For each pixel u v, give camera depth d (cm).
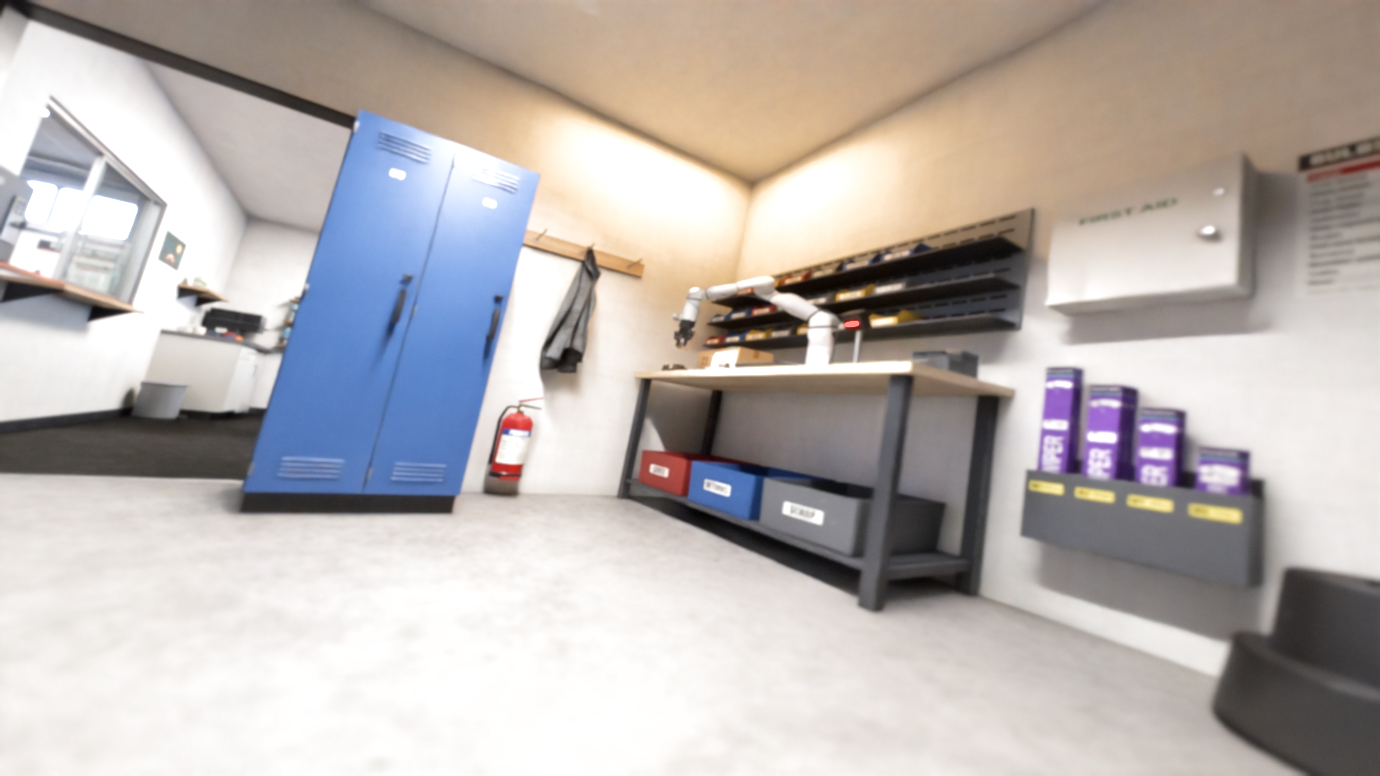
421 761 56.5
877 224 217.7
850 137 244.6
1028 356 155.5
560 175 241.1
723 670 85.7
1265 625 105.4
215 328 444.5
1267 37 127.0
